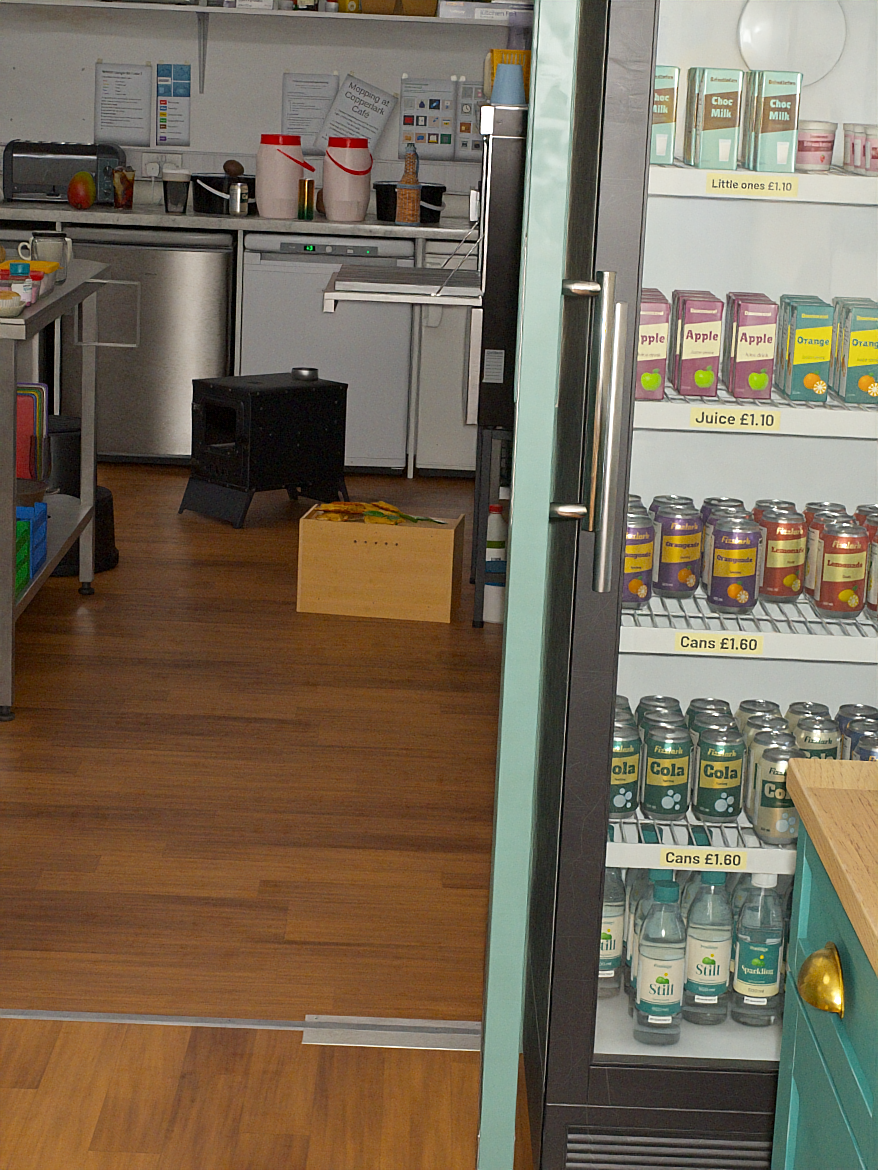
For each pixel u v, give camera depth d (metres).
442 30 8.877
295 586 6.856
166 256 8.443
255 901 4.314
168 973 3.962
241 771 5.084
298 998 3.883
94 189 8.527
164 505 7.966
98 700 5.579
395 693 5.759
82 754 5.152
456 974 4.015
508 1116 2.816
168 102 8.929
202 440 7.767
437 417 8.589
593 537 2.894
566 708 3.002
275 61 8.901
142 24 8.872
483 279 6.244
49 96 8.927
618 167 2.800
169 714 5.490
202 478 7.793
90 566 6.618
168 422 8.570
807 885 2.097
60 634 6.180
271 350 8.524
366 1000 3.887
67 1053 3.632
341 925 4.215
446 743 5.360
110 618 6.375
